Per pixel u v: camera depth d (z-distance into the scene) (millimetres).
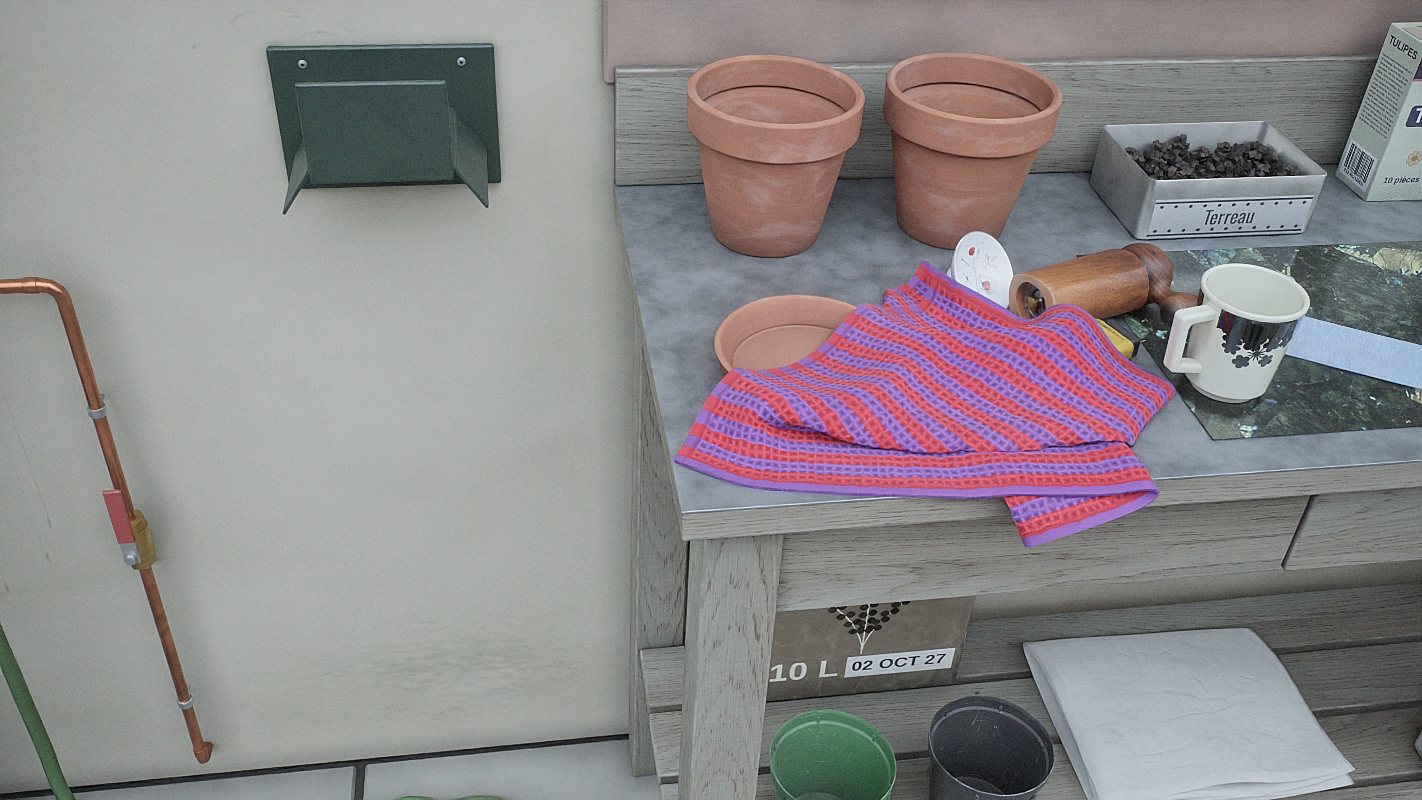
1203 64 1279
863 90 1238
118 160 1187
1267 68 1293
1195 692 1511
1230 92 1303
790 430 950
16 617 1498
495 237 1296
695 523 893
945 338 1008
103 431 1319
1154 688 1515
